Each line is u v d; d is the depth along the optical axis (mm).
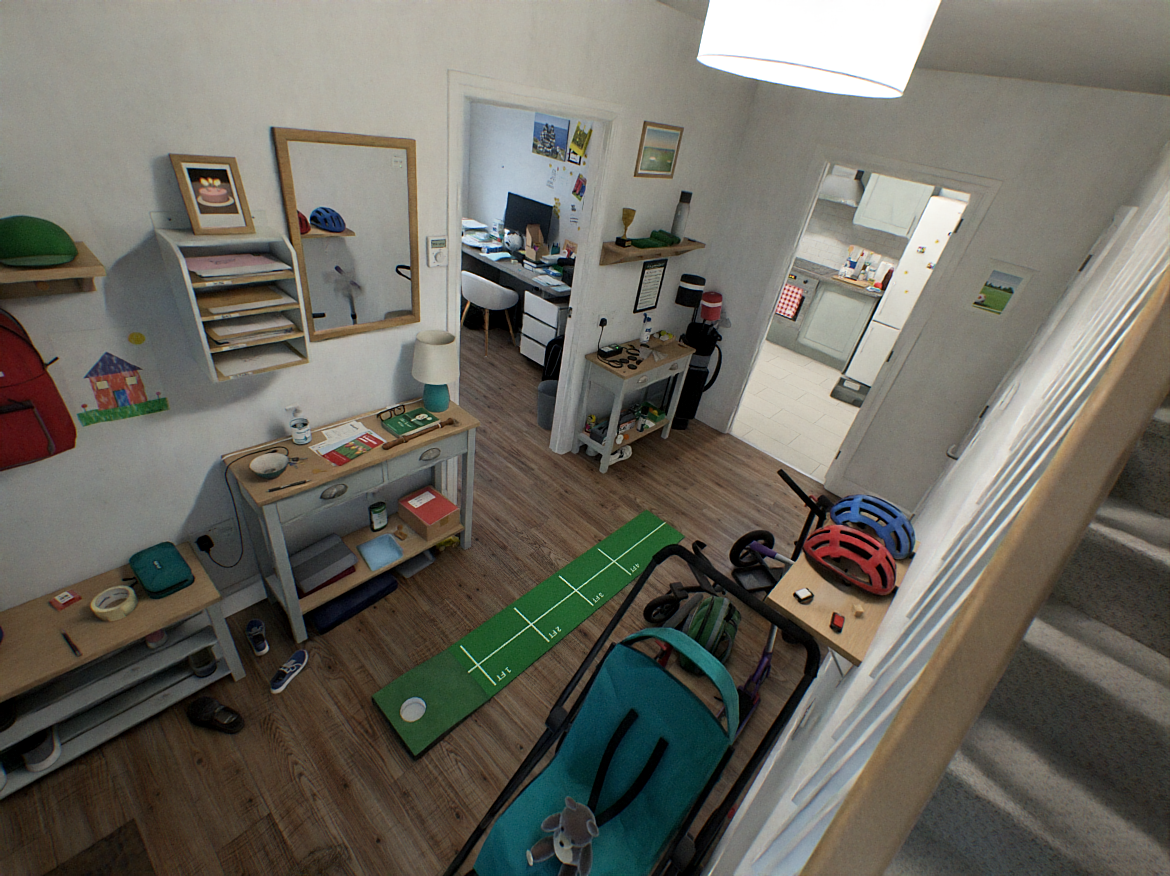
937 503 2042
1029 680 1124
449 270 2170
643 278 3262
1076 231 2477
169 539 1855
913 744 570
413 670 2081
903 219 5072
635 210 2740
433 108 1820
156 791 1647
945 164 2719
